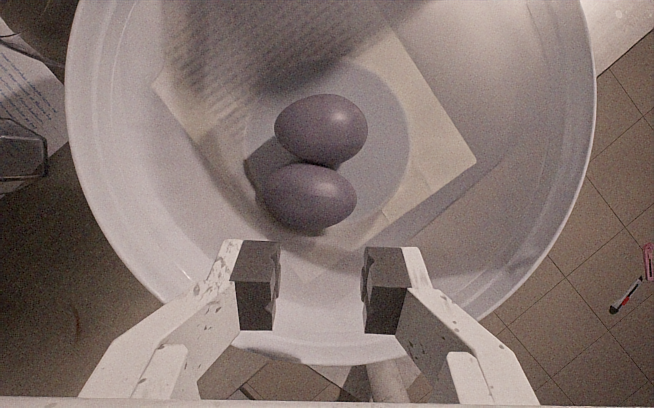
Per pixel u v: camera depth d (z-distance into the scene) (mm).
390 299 80
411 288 78
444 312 72
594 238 1302
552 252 1299
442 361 72
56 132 302
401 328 83
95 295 322
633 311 1347
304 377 1305
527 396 57
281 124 258
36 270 316
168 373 55
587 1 314
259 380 1297
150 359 57
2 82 295
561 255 1303
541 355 1348
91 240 315
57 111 300
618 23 318
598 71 322
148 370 55
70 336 325
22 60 294
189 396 61
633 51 1225
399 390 959
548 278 1311
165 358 57
